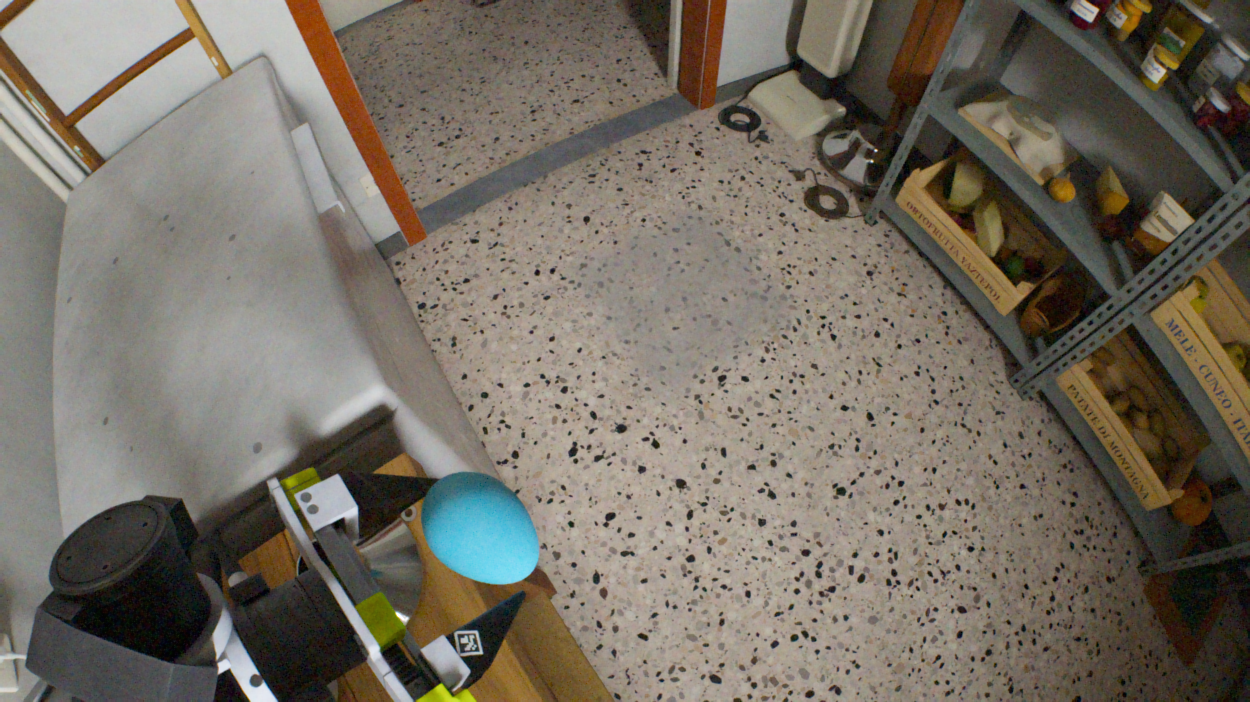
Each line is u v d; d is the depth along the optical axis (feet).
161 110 2.641
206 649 0.532
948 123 3.871
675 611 4.103
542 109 6.154
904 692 3.828
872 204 5.271
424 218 5.506
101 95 2.146
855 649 3.971
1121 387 4.367
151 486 1.586
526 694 1.309
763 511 4.388
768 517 4.370
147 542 0.483
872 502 4.408
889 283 5.219
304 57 3.102
